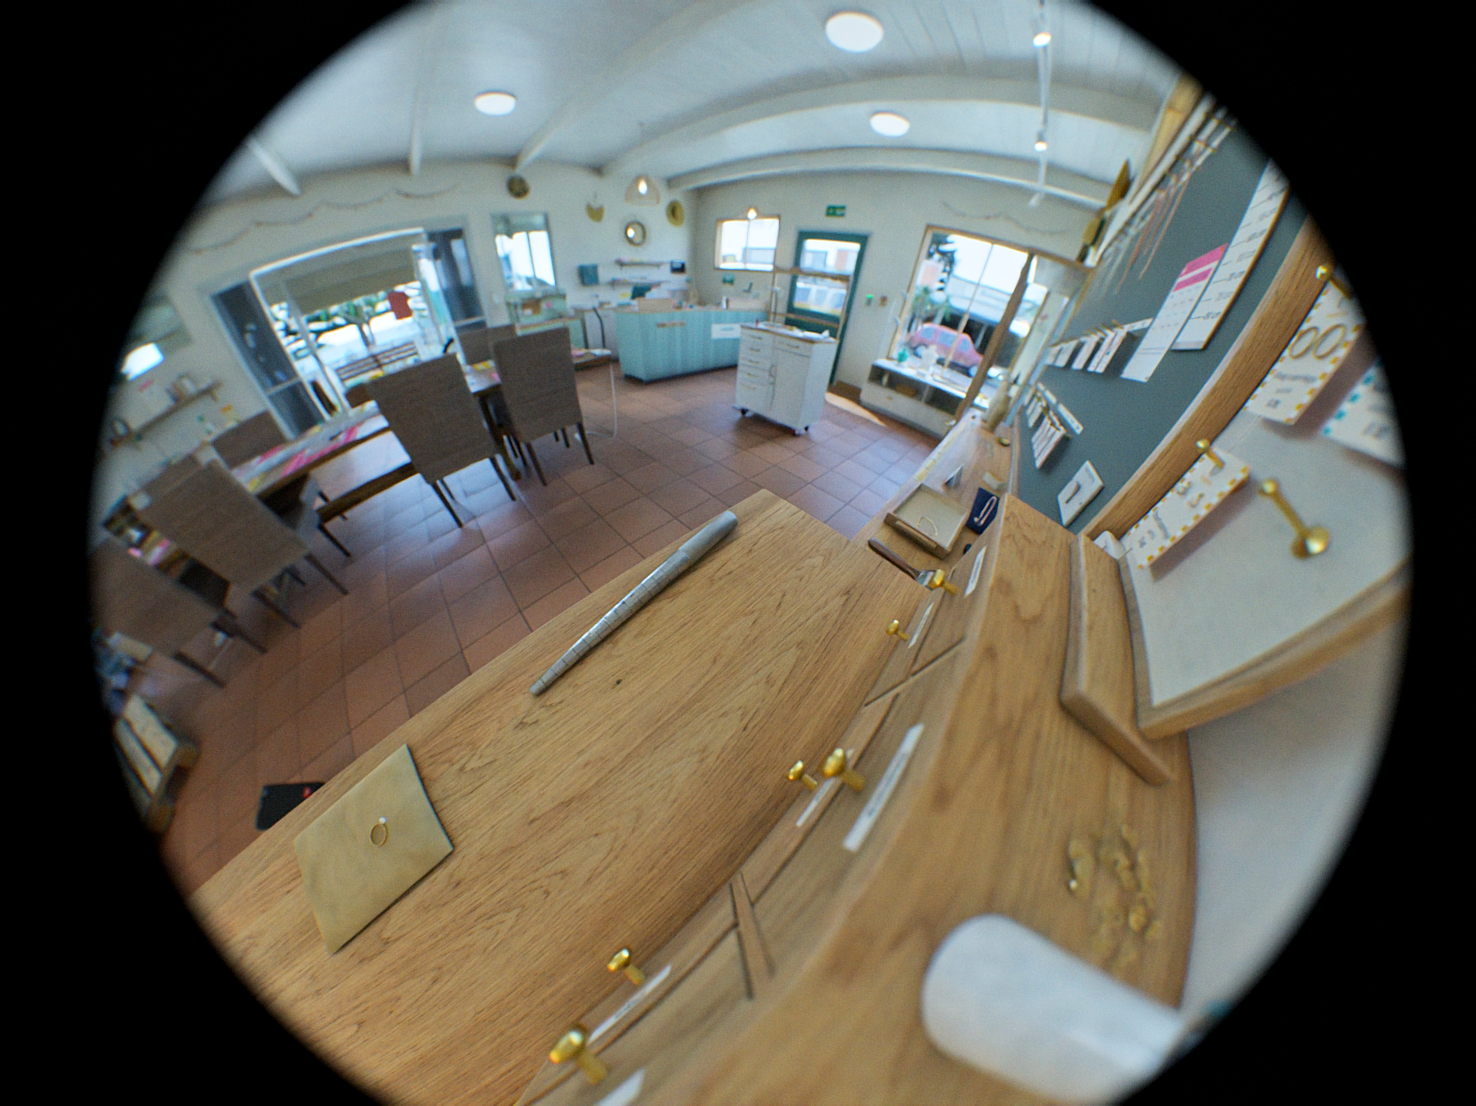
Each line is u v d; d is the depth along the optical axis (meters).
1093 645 0.100
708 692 0.257
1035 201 1.225
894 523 0.630
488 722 0.206
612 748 0.214
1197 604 0.070
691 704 0.248
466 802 0.161
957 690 0.100
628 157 2.038
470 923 0.105
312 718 0.665
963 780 0.077
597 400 3.023
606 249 3.198
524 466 2.034
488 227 2.038
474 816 0.156
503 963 0.094
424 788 0.157
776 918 0.077
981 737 0.086
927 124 1.081
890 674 0.236
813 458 2.458
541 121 1.152
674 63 0.763
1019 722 0.090
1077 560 0.152
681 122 1.488
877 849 0.066
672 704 0.246
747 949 0.072
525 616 1.224
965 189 1.732
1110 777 0.072
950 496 0.722
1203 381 0.127
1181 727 0.056
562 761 0.200
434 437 1.171
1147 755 0.066
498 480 1.893
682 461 2.215
